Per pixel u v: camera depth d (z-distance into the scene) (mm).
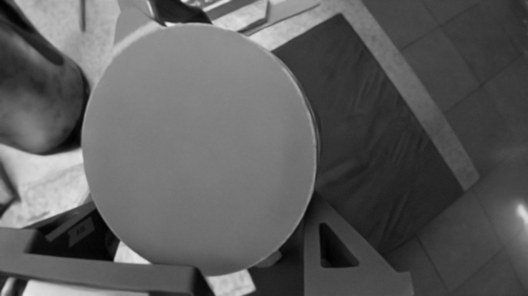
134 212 114
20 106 318
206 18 185
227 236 107
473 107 1337
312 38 458
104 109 112
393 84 452
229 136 103
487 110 1337
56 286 78
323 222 112
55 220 114
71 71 400
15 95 306
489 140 1322
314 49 456
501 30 1384
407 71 455
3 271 81
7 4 330
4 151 436
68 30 458
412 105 450
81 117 423
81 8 454
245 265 108
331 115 445
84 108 426
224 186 105
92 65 452
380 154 441
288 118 99
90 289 77
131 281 75
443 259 1265
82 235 113
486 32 1380
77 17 460
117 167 113
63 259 82
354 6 465
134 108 109
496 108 1339
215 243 108
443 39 1370
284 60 453
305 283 96
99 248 123
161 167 109
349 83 451
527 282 1252
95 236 121
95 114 113
